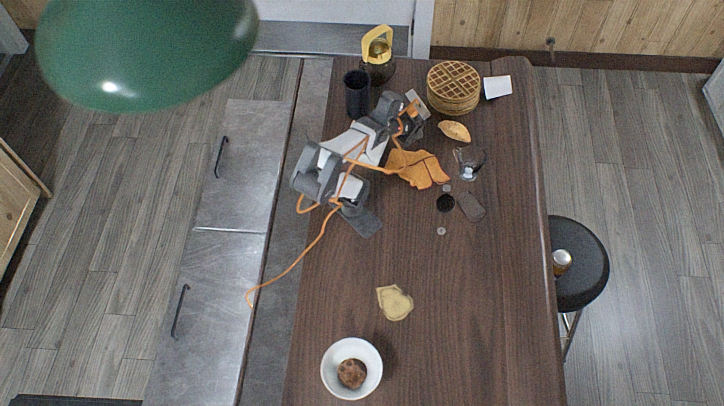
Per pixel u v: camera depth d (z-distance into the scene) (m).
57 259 2.800
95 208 2.954
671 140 3.147
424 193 1.713
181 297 1.705
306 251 1.609
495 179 1.737
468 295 1.538
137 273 2.755
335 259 1.600
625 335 2.565
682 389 2.437
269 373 1.461
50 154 3.143
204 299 1.743
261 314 1.545
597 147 3.127
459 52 3.405
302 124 1.897
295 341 1.476
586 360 2.507
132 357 2.537
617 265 2.749
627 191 2.973
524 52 3.369
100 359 2.534
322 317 1.510
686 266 2.742
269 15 3.290
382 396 1.400
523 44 3.337
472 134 1.831
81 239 2.858
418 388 1.409
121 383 2.477
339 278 1.569
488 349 1.459
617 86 3.364
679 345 2.538
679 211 2.905
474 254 1.603
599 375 2.472
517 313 1.489
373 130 1.450
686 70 3.398
